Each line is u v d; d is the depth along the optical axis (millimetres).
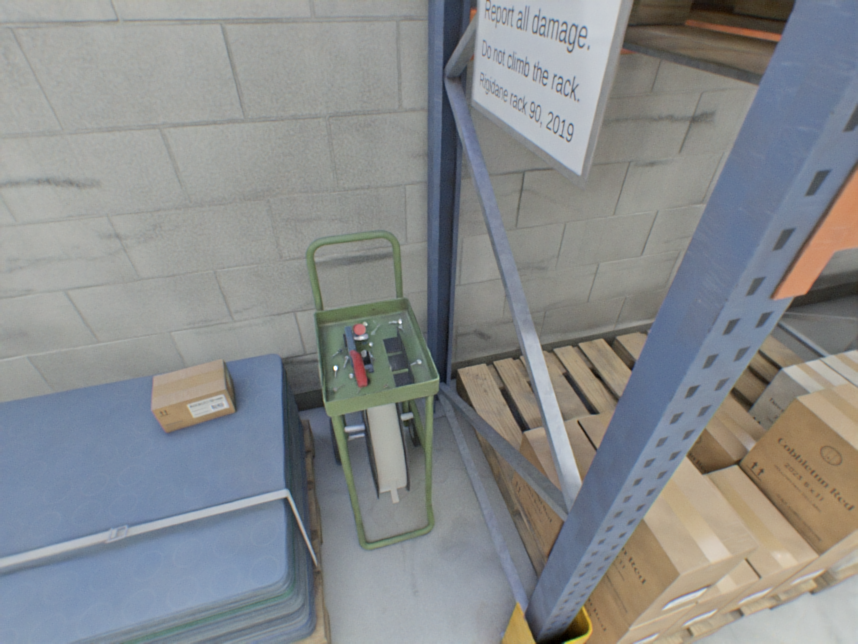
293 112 1256
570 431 1424
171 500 1130
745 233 379
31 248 1287
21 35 1002
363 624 1400
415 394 1144
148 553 1030
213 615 994
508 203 1650
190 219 1362
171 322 1568
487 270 1827
